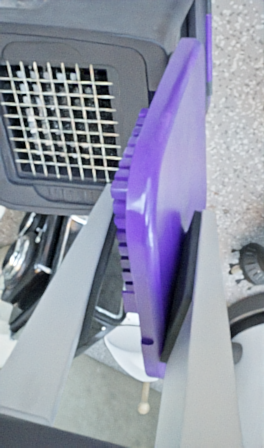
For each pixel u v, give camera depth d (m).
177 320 0.137
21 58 0.181
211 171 0.545
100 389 0.792
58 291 0.123
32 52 0.179
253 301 0.660
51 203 0.216
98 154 0.202
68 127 0.199
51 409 0.102
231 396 0.112
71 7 0.182
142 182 0.119
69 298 0.122
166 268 0.137
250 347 0.645
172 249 0.143
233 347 0.648
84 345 0.523
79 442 0.063
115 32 0.167
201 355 0.118
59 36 0.172
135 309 0.139
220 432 0.105
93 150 0.203
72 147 0.206
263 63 0.461
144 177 0.119
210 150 0.528
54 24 0.171
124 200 0.142
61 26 0.170
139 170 0.120
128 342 0.685
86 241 0.137
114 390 0.806
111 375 0.815
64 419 0.736
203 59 0.169
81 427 0.746
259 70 0.466
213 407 0.109
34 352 0.110
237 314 0.667
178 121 0.138
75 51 0.175
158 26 0.173
